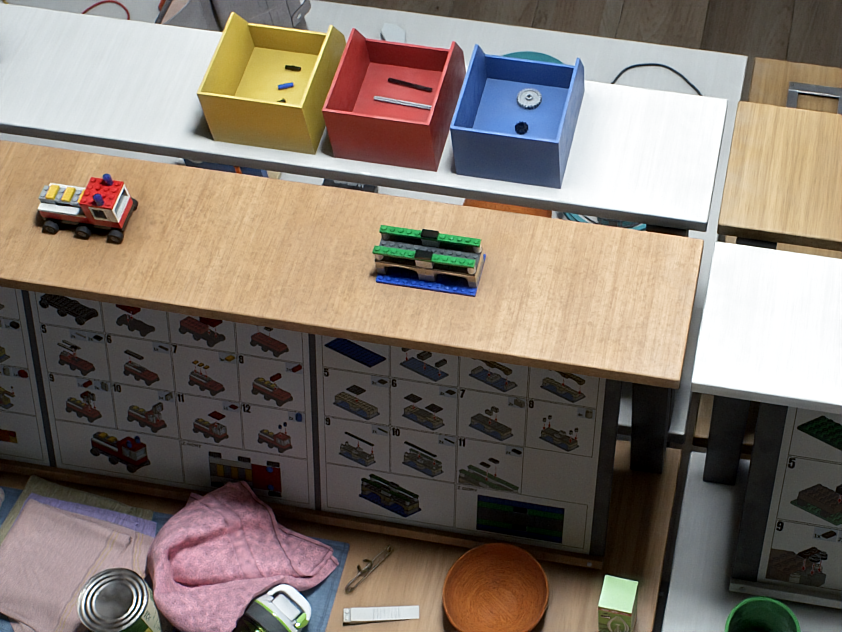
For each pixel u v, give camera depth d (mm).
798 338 1259
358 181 1369
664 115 1395
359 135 1330
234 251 1309
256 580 1541
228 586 1535
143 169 1360
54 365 1586
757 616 1534
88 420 1621
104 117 1394
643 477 1676
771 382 1236
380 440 1569
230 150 1372
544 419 1519
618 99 1406
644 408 1542
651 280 1292
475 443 1551
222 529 1574
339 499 1623
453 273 1269
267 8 1935
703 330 1264
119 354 1564
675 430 1709
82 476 1656
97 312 1538
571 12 3089
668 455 1691
